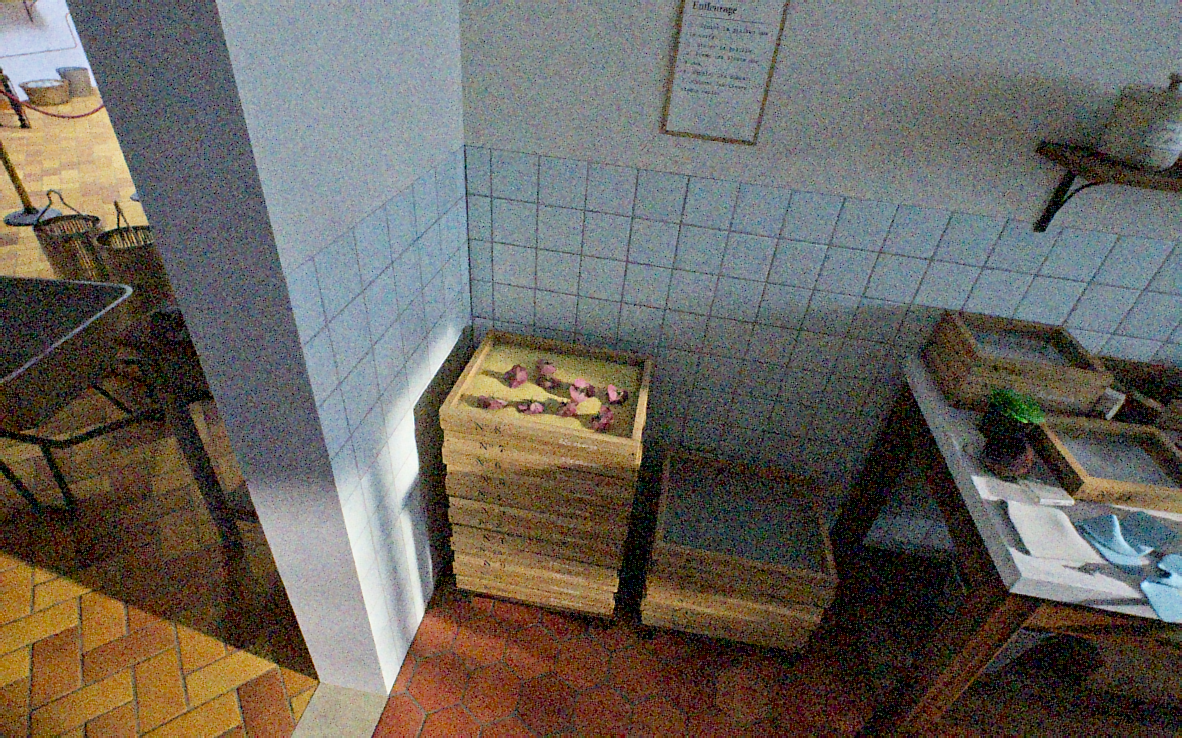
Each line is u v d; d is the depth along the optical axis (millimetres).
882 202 1444
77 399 2495
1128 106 1150
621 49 1342
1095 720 1554
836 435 1867
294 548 1287
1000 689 1601
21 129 5247
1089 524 1144
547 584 1774
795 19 1258
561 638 1818
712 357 1774
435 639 1780
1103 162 1187
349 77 960
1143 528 1159
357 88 988
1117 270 1448
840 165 1410
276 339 950
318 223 940
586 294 1718
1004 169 1359
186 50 709
